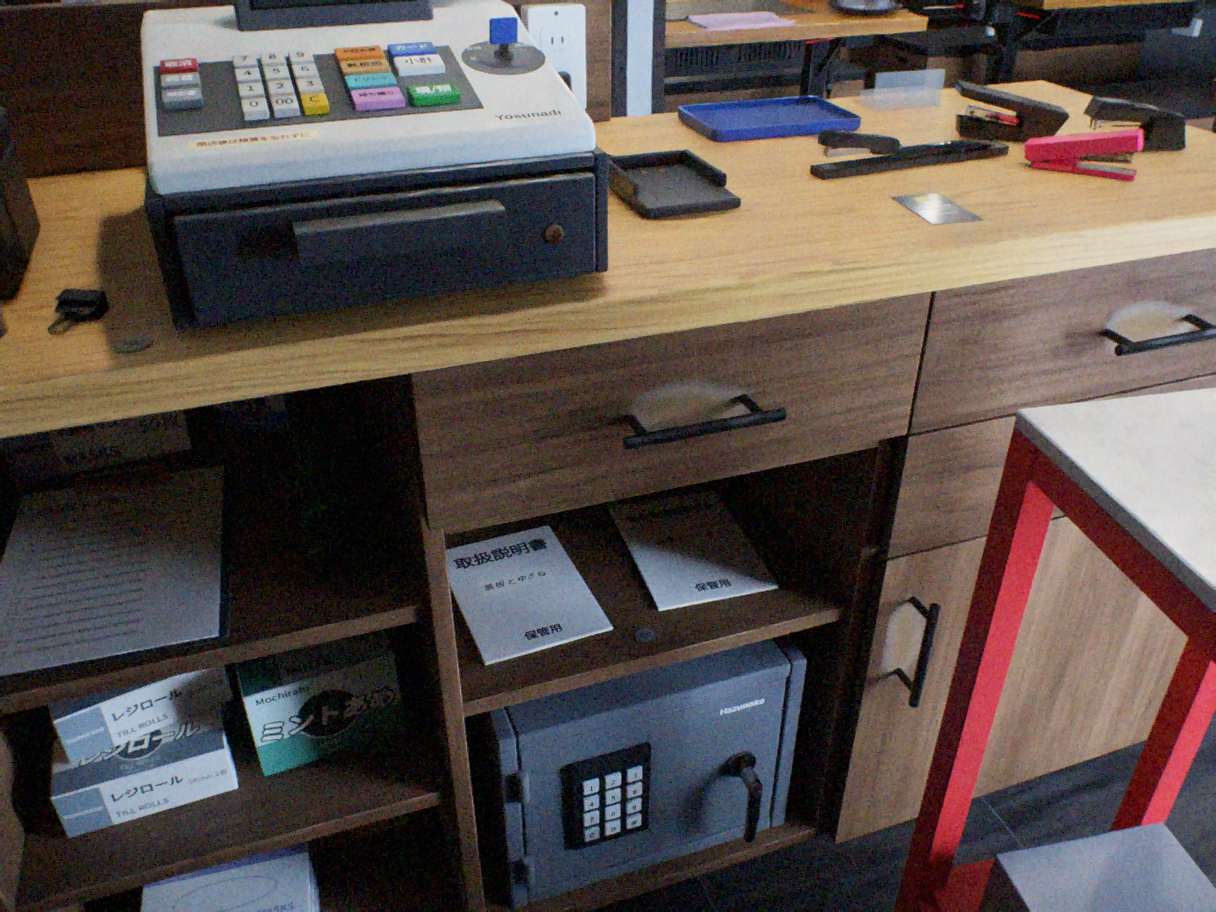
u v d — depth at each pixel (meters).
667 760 1.214
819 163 1.133
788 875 1.389
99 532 1.044
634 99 2.349
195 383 0.732
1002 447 1.075
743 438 0.947
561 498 0.910
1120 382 1.088
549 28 1.172
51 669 0.876
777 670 1.196
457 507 0.877
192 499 1.095
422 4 0.904
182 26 0.860
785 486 1.259
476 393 0.827
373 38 0.876
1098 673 1.369
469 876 1.163
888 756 1.296
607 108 1.279
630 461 0.915
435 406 0.820
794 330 0.904
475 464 0.861
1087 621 1.296
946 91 1.438
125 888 1.007
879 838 1.439
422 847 1.335
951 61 4.315
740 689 1.192
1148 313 1.049
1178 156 1.161
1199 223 0.995
